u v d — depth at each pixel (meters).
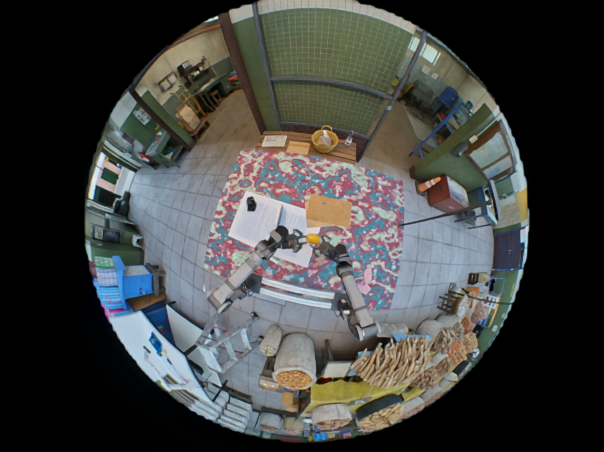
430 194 1.534
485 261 1.248
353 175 0.891
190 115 1.438
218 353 0.730
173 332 0.902
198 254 1.451
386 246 0.782
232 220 0.826
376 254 0.773
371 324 0.295
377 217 0.825
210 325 0.886
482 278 0.898
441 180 1.274
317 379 0.806
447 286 1.276
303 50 0.433
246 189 0.873
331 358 0.869
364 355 0.793
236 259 0.771
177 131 1.326
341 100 0.851
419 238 1.482
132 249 1.092
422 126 2.072
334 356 1.066
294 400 0.811
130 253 0.975
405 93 2.021
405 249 1.456
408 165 1.743
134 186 1.842
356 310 0.350
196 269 1.404
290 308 1.328
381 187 0.873
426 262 1.401
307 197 0.855
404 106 2.252
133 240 1.194
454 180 1.181
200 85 1.502
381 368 0.571
